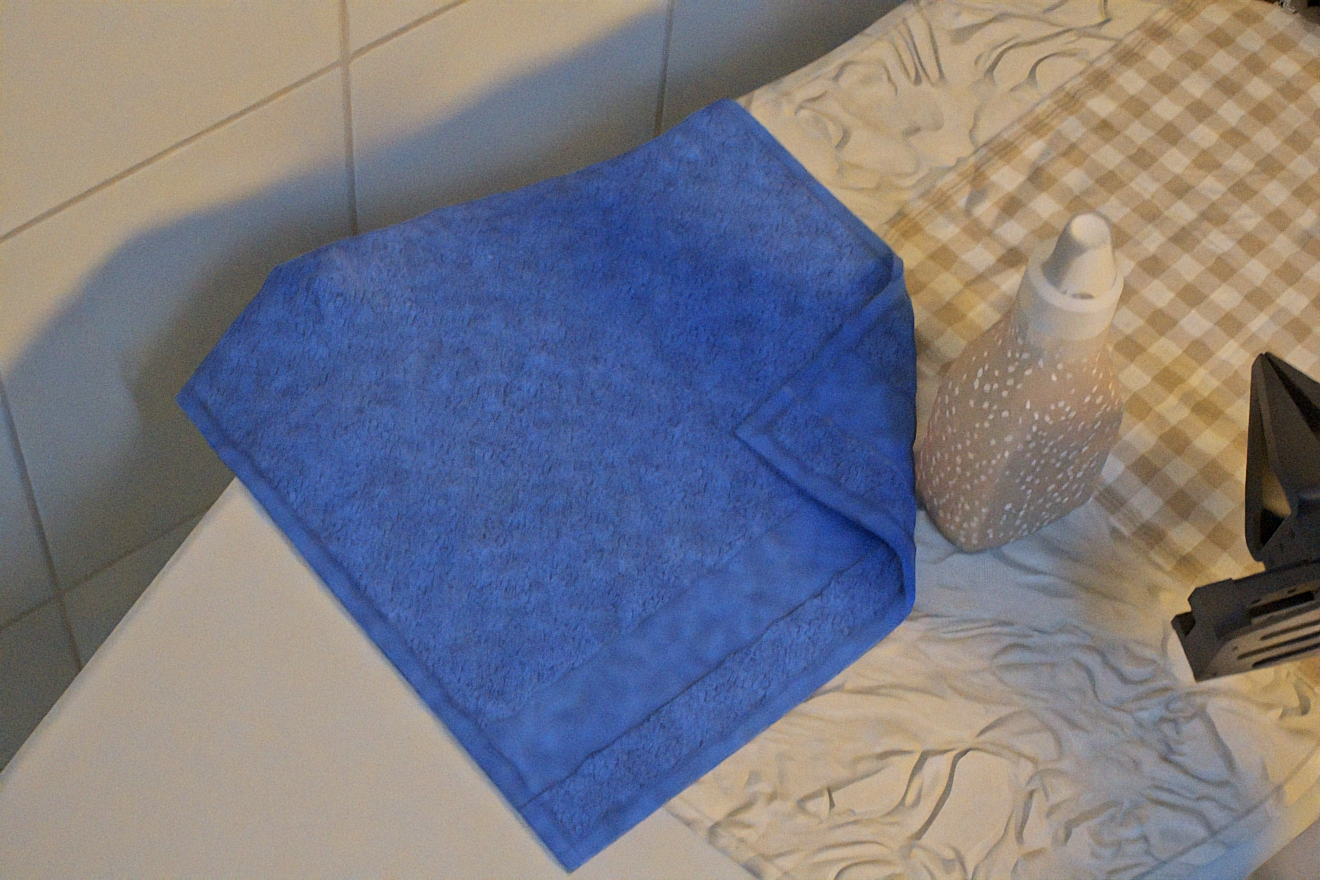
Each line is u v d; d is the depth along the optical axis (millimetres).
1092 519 1022
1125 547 1016
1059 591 1002
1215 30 1177
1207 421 1052
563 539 993
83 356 1164
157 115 1069
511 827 930
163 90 1059
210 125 1099
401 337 1040
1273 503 919
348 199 1214
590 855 922
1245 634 854
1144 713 974
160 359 1208
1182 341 1074
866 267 1078
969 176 1116
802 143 1120
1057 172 1121
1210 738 969
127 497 1281
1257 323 1082
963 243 1095
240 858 915
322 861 917
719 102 1124
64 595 1310
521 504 1001
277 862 915
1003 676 979
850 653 975
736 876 926
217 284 1194
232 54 1072
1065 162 1124
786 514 1008
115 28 1009
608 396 1033
